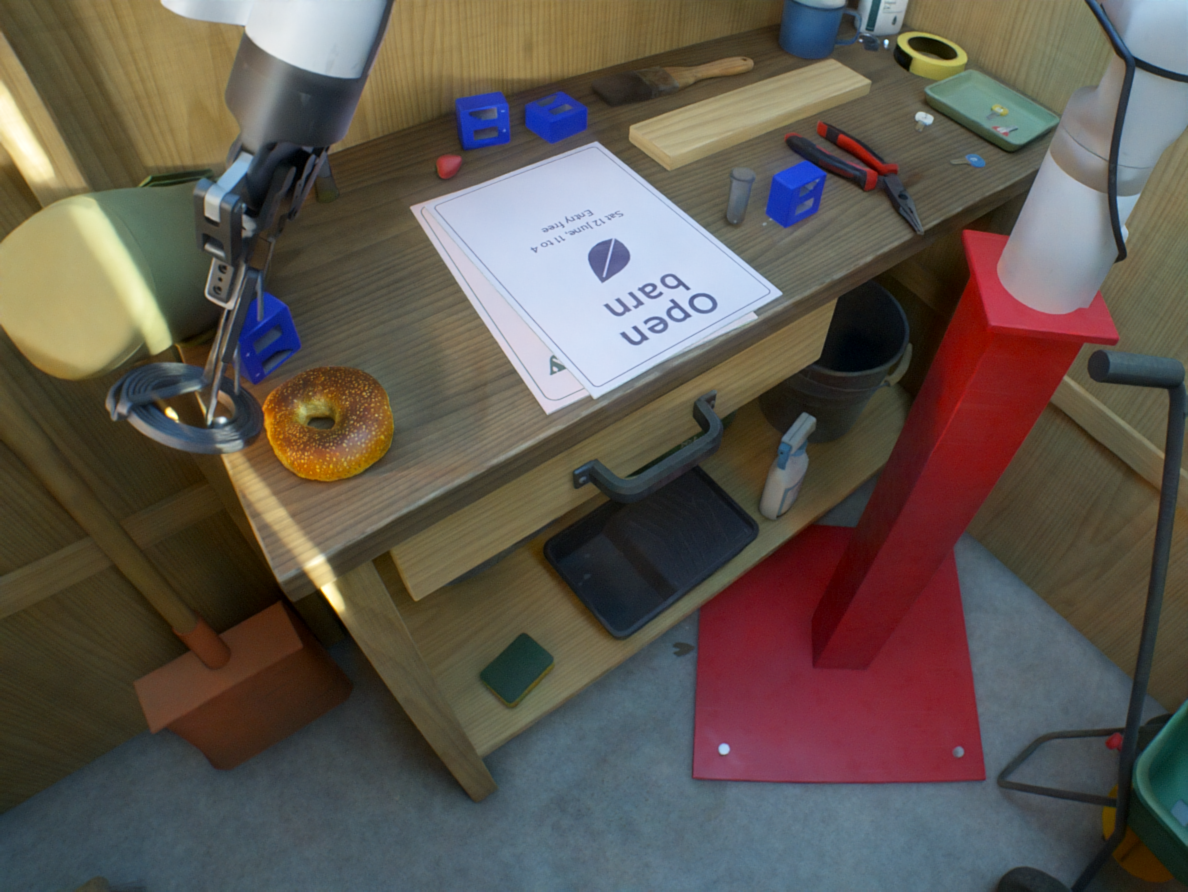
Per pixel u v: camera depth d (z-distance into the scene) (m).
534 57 0.892
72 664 0.890
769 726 1.269
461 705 1.025
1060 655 1.446
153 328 0.443
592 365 0.625
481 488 0.558
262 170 0.389
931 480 0.922
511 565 1.196
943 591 1.505
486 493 0.566
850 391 1.293
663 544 1.234
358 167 0.764
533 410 0.590
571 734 1.216
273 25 0.355
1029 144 1.008
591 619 1.156
